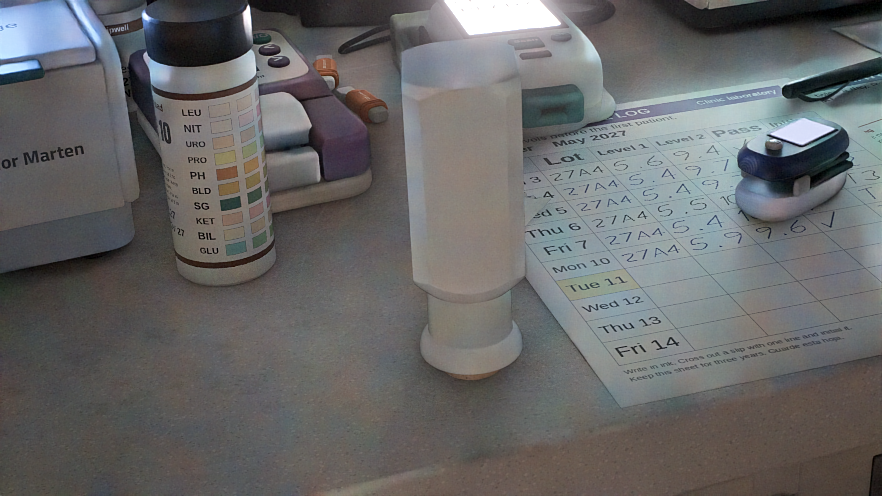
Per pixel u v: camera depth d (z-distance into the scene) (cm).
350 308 64.9
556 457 55.6
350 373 60.1
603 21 97.7
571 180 75.0
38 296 67.2
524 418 56.7
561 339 61.8
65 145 65.9
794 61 89.5
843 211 70.7
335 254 69.6
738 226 69.8
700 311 63.1
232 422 57.3
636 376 58.9
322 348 62.0
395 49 90.8
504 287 56.1
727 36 94.0
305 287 66.8
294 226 72.4
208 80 62.8
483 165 53.5
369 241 70.6
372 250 69.8
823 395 58.8
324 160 73.1
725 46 92.4
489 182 53.8
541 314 63.7
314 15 98.4
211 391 59.4
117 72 65.4
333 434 56.3
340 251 69.8
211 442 56.2
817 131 70.6
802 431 59.2
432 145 53.1
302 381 59.8
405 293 65.9
